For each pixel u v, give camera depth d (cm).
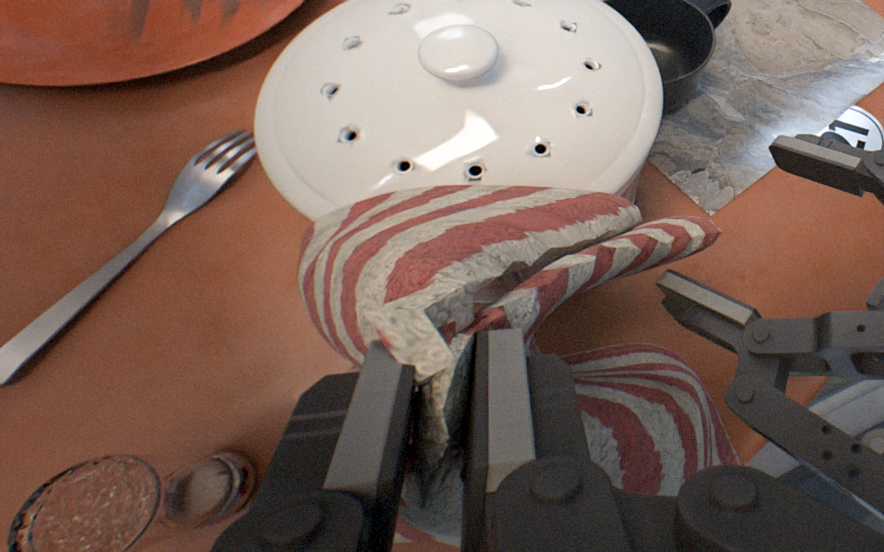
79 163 43.2
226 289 41.0
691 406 24.8
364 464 8.0
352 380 10.2
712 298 22.7
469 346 10.8
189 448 36.6
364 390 9.4
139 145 44.5
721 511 7.6
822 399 99.3
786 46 59.4
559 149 29.4
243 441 37.2
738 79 56.5
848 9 63.2
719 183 51.0
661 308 45.4
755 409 19.7
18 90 44.9
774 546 7.2
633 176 32.6
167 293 40.3
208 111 46.6
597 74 31.7
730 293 46.8
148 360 38.3
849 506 82.6
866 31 62.1
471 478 8.3
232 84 47.9
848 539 7.4
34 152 43.0
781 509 7.7
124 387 37.4
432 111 28.3
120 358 38.1
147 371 38.0
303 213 27.5
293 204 27.6
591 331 43.7
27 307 38.5
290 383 39.0
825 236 50.5
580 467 8.1
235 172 44.7
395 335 10.3
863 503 18.3
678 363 32.9
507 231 16.7
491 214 18.9
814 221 51.0
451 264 12.8
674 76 54.6
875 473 17.8
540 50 31.1
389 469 7.9
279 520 6.8
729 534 7.3
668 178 50.6
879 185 26.0
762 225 50.0
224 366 38.9
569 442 9.2
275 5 49.8
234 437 37.2
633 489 18.4
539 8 33.0
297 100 28.7
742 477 8.0
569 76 30.9
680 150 51.9
